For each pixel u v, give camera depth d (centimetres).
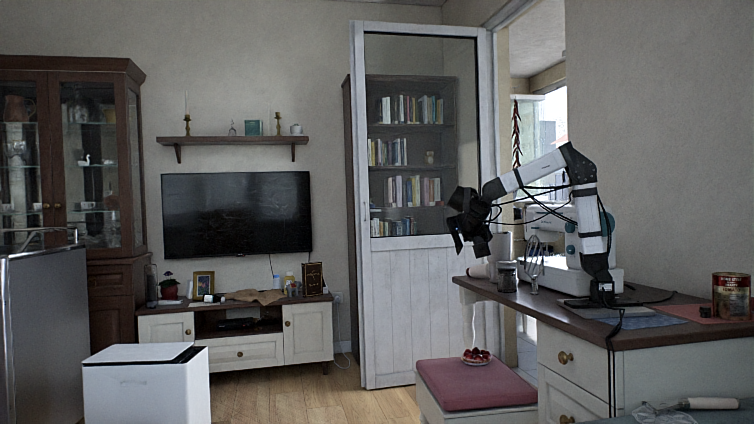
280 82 340.8
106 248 286.1
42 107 277.4
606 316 128.1
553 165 136.9
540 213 177.9
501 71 305.9
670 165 161.3
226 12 332.3
